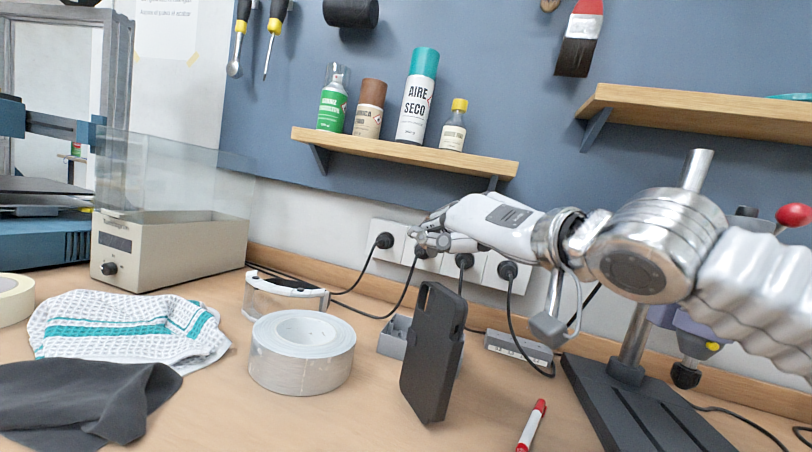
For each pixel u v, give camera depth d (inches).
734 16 19.77
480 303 27.06
